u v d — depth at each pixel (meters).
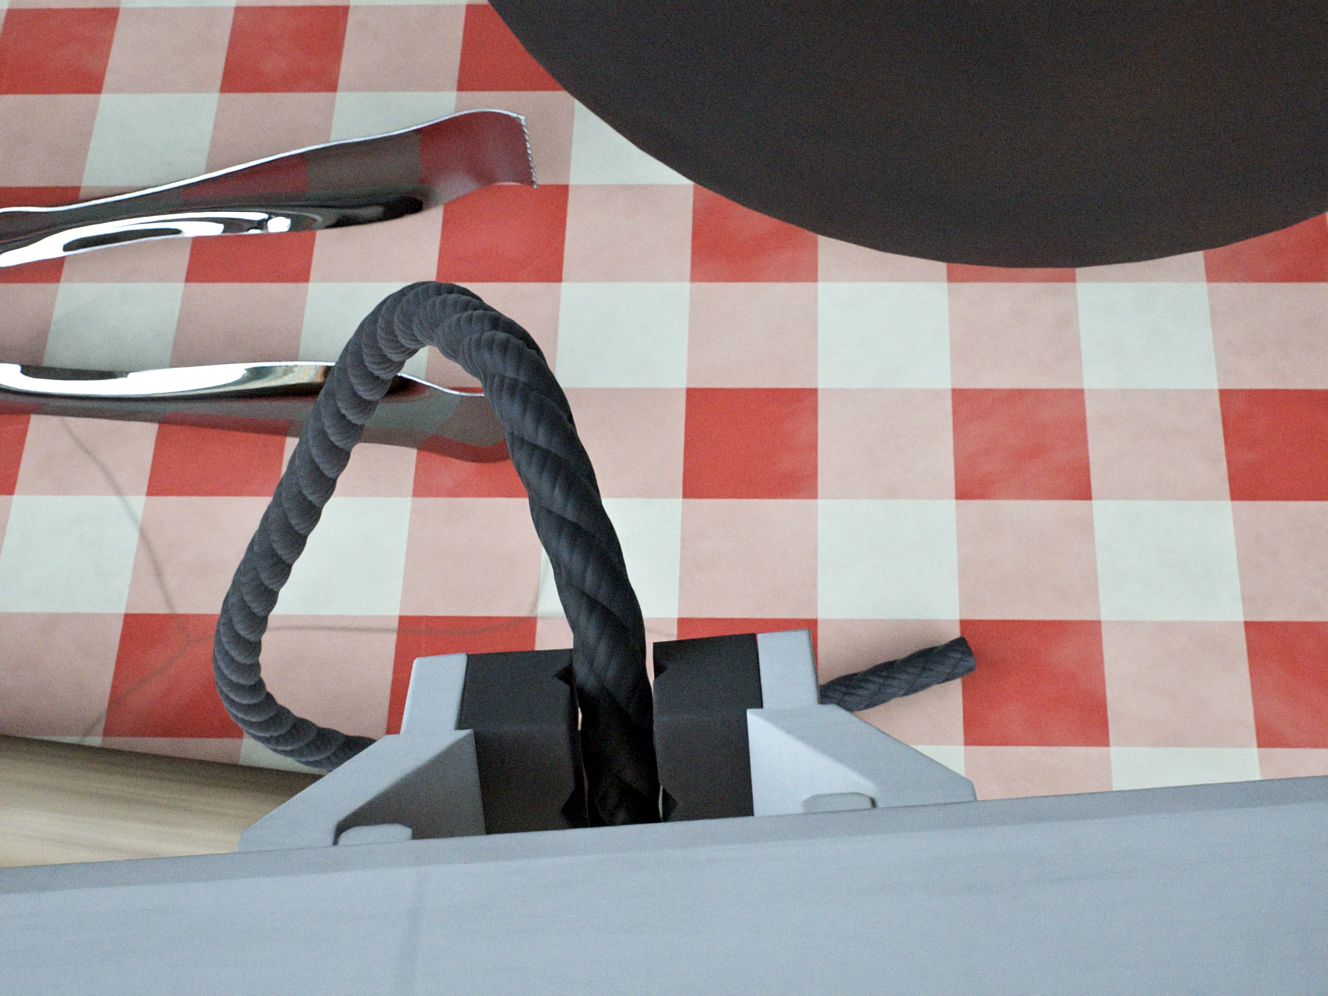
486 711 0.208
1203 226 0.386
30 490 0.450
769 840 0.168
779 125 0.372
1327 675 0.416
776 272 0.470
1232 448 0.443
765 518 0.439
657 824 0.173
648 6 0.362
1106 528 0.434
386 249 0.478
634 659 0.213
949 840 0.167
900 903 0.160
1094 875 0.161
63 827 0.386
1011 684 0.418
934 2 0.331
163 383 0.439
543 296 0.469
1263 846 0.163
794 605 0.429
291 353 0.465
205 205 0.475
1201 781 0.406
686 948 0.157
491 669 0.216
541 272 0.473
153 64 0.508
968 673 0.416
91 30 0.515
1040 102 0.349
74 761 0.393
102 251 0.481
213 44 0.511
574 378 0.458
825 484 0.442
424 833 0.201
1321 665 0.417
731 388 0.455
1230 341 0.456
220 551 0.441
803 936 0.158
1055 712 0.415
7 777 0.390
